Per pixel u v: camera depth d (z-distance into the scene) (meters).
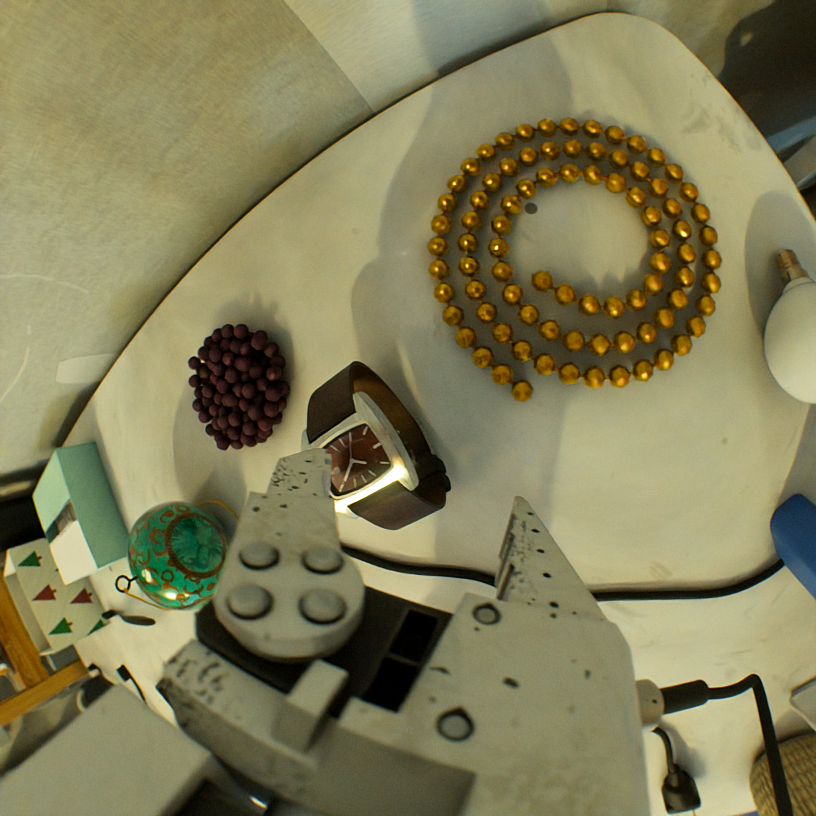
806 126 0.369
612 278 0.148
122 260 0.192
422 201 0.173
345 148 0.183
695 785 0.130
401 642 0.054
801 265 0.110
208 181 0.178
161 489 0.262
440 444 0.182
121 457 0.282
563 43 0.135
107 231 0.161
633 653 0.155
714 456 0.138
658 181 0.125
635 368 0.142
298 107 0.159
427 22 0.127
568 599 0.063
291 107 0.156
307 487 0.095
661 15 0.136
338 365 0.196
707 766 0.135
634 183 0.138
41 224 0.122
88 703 0.389
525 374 0.166
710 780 0.134
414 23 0.126
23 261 0.131
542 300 0.160
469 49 0.154
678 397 0.143
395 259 0.180
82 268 0.172
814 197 0.272
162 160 0.143
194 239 0.220
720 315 0.131
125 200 0.151
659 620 0.150
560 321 0.158
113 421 0.282
